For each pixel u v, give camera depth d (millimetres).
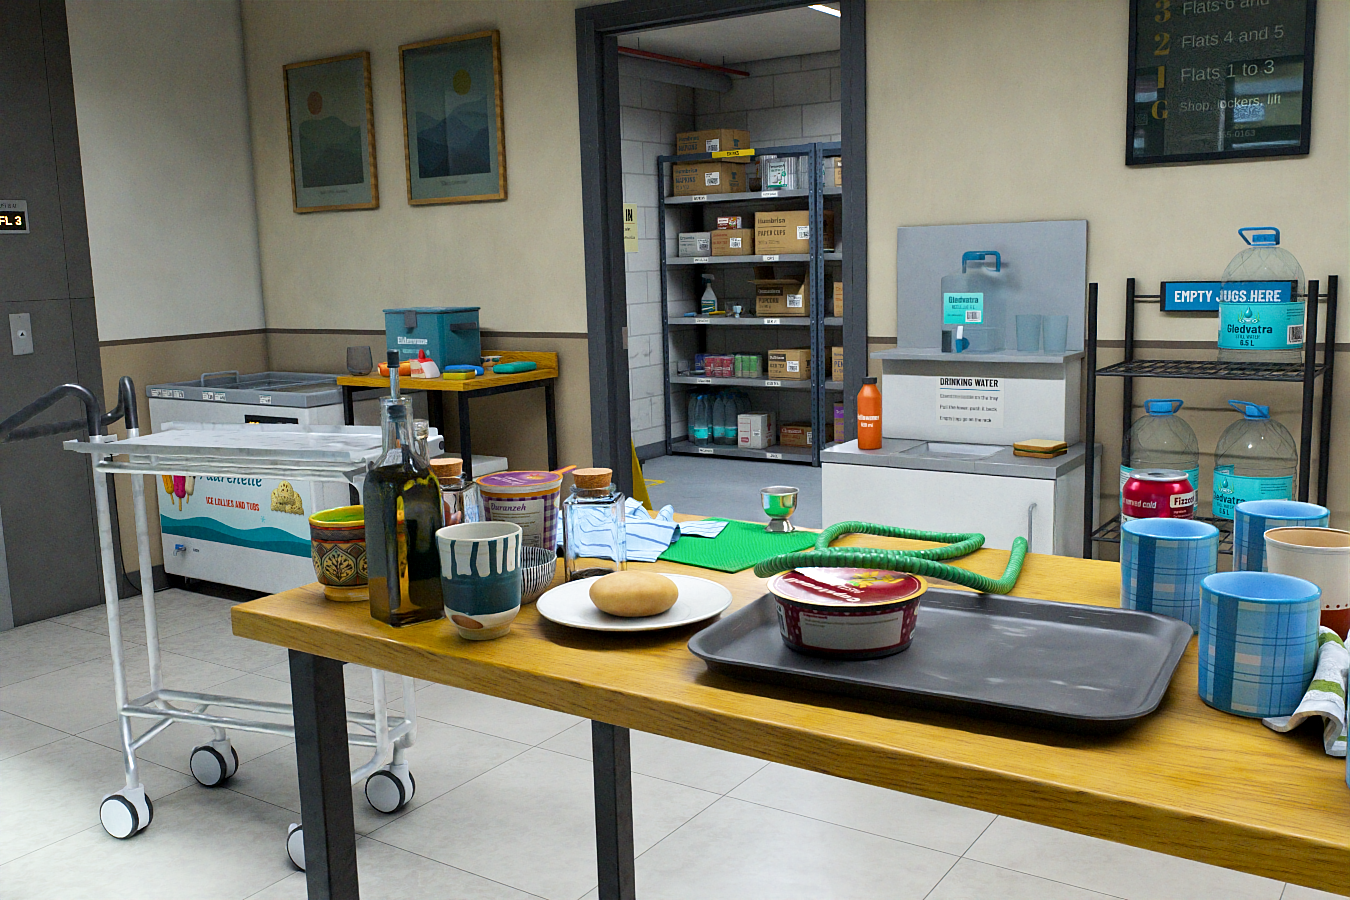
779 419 8083
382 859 2712
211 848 2788
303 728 1289
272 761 3267
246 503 4650
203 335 5166
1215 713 914
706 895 2520
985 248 3545
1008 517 3191
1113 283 3375
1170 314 3304
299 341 5306
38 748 3404
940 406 3548
